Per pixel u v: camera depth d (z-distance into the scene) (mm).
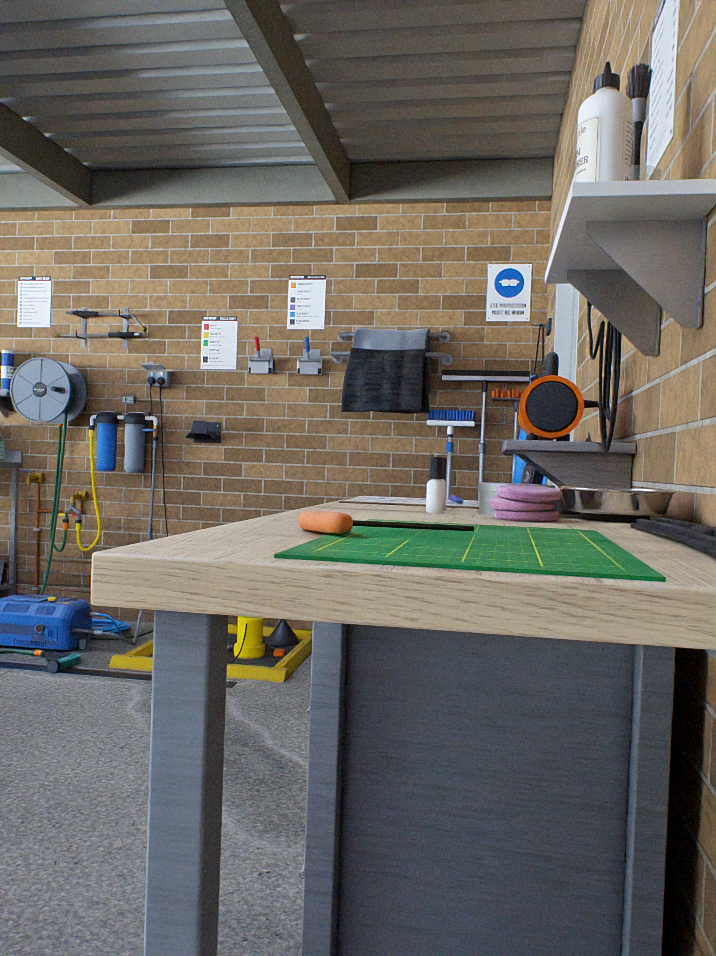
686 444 1076
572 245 1164
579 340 2471
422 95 3392
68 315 4548
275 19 2714
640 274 1038
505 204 4116
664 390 1227
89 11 2841
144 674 3430
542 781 992
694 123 1104
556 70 3139
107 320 4507
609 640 447
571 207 997
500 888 1003
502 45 2968
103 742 2599
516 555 546
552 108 3469
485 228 4135
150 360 4467
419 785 1019
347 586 472
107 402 4515
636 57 1613
